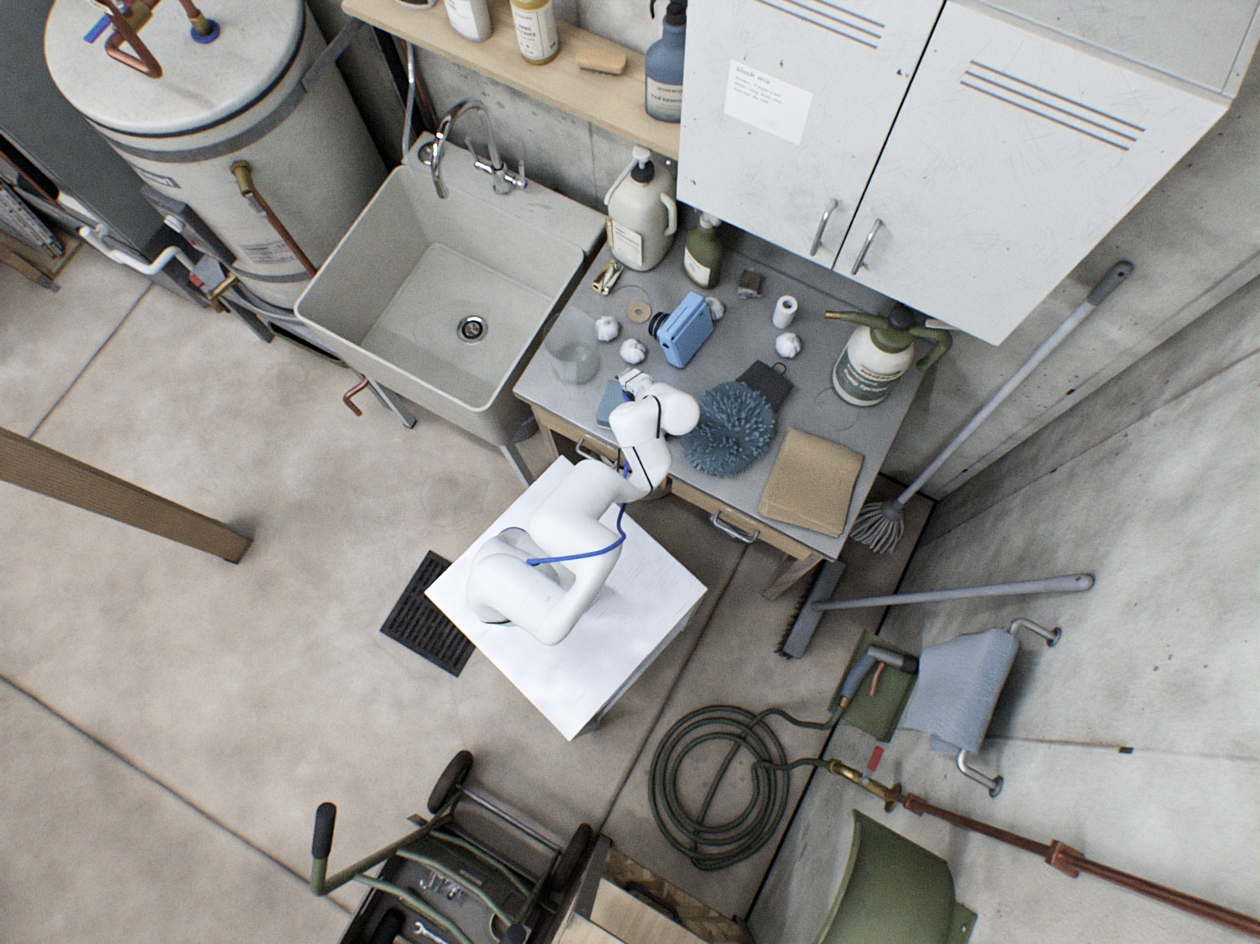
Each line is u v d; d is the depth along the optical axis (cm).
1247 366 113.4
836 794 204.7
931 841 135.7
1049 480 168.8
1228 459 106.1
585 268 243.1
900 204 111.9
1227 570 94.4
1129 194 91.6
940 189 105.7
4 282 293.2
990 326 125.4
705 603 253.0
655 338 177.8
